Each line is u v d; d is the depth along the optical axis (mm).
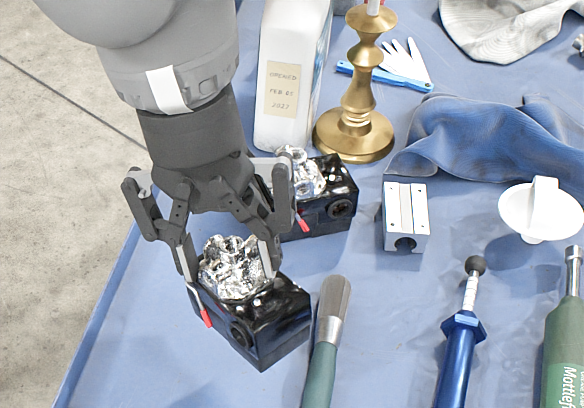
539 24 1280
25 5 2942
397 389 959
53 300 2187
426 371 971
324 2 1087
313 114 1186
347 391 961
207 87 774
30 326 2143
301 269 1066
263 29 1087
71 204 2380
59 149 2513
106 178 2432
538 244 1069
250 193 860
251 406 956
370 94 1145
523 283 1035
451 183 1137
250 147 1198
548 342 948
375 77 1267
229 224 1116
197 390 972
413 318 1014
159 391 974
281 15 1075
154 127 803
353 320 1017
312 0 1070
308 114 1152
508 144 1133
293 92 1121
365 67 1108
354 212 1077
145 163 2459
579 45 1259
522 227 1035
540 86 1238
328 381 943
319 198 1053
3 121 2599
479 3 1322
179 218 862
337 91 1256
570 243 1067
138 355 1004
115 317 1038
